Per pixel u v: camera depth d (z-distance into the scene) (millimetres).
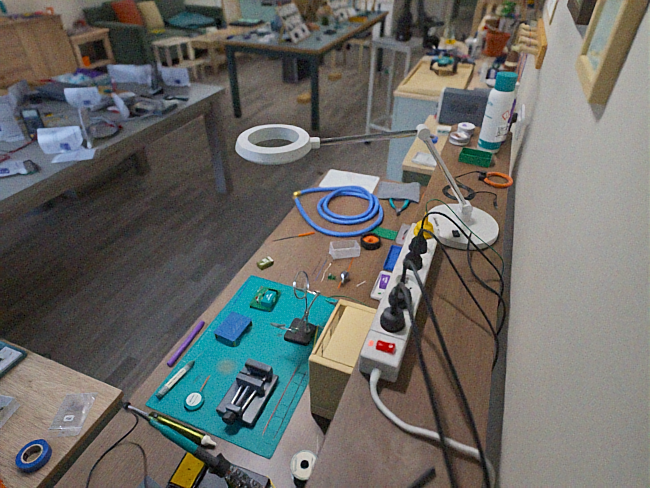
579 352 374
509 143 1280
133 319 2029
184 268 2338
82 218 2730
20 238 2548
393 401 572
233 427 814
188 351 960
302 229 1360
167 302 2124
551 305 505
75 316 2041
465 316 700
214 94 2526
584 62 569
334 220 1383
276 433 804
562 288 477
